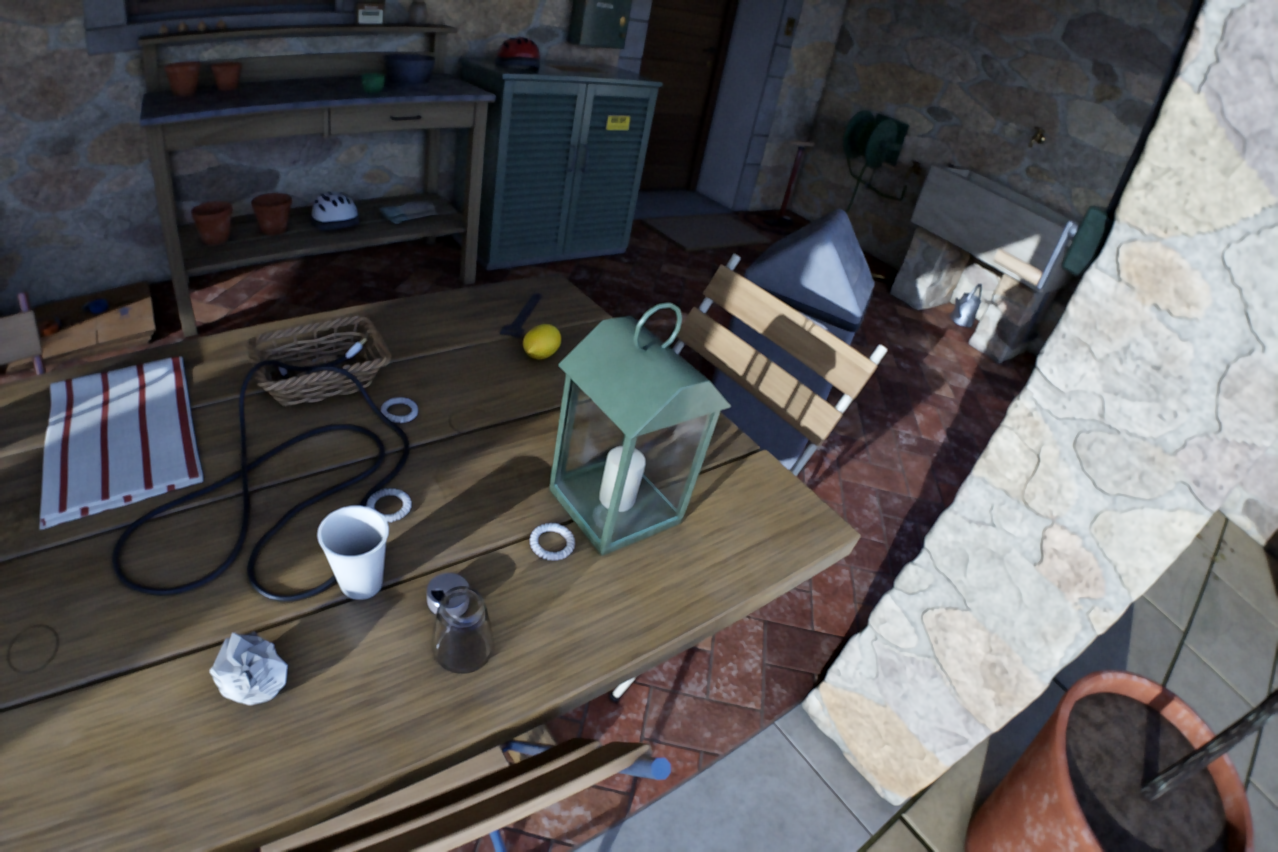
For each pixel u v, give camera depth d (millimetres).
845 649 1306
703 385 665
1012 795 1049
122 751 484
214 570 666
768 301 1296
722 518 866
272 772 508
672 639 701
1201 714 1504
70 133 1995
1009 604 955
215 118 1884
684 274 3375
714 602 750
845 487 2166
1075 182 2936
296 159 2632
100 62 1910
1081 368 781
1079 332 772
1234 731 754
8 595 570
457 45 2709
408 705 590
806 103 4145
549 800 471
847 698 1327
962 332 3461
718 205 4465
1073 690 1038
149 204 2359
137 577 635
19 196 1995
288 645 615
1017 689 961
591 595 734
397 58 2478
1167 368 676
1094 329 751
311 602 661
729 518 868
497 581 729
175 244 2053
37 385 849
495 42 2792
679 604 741
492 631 675
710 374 2611
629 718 1393
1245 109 507
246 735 530
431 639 654
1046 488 866
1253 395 584
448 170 3095
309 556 709
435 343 1101
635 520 820
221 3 2154
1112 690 1090
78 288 2360
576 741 649
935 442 2483
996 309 3161
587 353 724
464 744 569
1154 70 2376
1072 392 802
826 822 1234
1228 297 593
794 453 2074
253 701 546
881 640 1220
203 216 2219
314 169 2709
